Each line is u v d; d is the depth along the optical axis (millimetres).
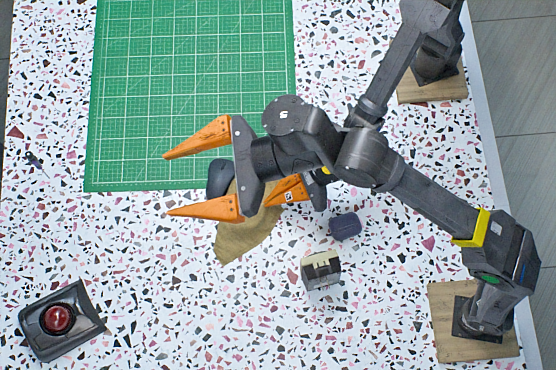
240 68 1586
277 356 1361
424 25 1169
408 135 1525
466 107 1547
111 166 1505
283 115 845
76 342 1354
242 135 934
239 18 1633
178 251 1439
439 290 1385
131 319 1390
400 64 1212
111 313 1395
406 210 1464
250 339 1373
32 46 1617
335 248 1436
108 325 1387
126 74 1584
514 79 2475
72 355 1367
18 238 1453
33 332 1340
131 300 1404
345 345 1367
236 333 1378
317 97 1560
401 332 1374
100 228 1458
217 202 921
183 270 1424
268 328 1380
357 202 1471
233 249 1435
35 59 1605
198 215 928
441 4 1151
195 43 1611
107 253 1439
